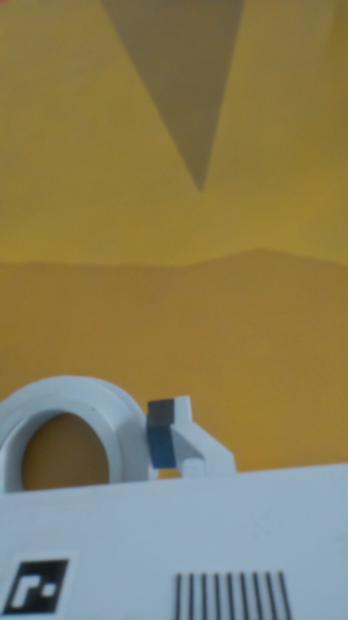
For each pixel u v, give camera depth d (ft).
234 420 0.518
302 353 0.540
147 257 0.597
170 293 0.577
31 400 0.470
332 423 0.510
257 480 0.306
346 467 0.308
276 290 0.569
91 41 0.738
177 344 0.554
